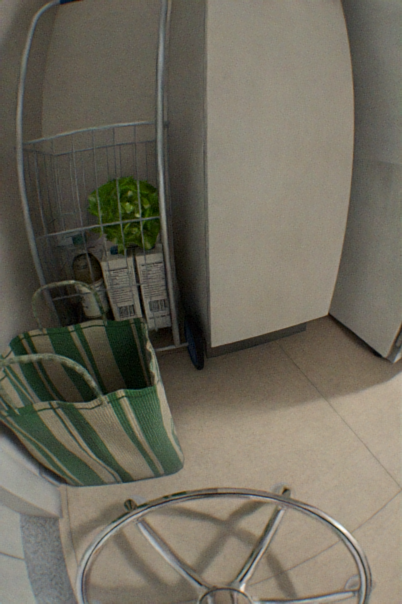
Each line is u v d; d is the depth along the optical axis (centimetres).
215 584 12.3
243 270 48.6
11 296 36.0
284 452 39.9
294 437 42.9
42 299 52.1
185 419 47.8
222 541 23.8
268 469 36.8
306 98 36.1
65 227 63.9
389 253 51.8
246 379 58.7
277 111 35.9
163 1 21.8
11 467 18.2
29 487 19.5
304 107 36.9
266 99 34.3
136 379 43.5
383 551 15.2
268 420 47.4
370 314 60.9
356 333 67.0
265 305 54.9
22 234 43.1
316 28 27.8
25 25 16.5
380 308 57.1
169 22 44.7
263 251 48.3
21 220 42.5
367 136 47.9
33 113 40.8
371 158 49.4
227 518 27.9
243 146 37.3
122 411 24.3
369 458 34.9
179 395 53.9
